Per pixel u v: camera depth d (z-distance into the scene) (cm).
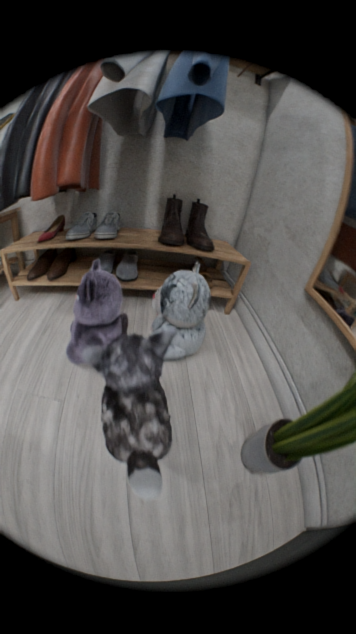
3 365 40.7
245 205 75.1
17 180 25.0
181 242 61.7
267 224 61.0
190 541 14.6
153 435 23.0
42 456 25.7
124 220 78.5
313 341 40.1
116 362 26.0
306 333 43.3
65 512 15.4
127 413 24.8
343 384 26.6
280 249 55.0
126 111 29.6
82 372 48.8
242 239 83.5
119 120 29.5
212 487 28.5
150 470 16.9
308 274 42.3
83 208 69.9
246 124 38.4
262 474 30.5
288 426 26.6
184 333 54.7
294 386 44.5
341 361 28.8
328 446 16.4
